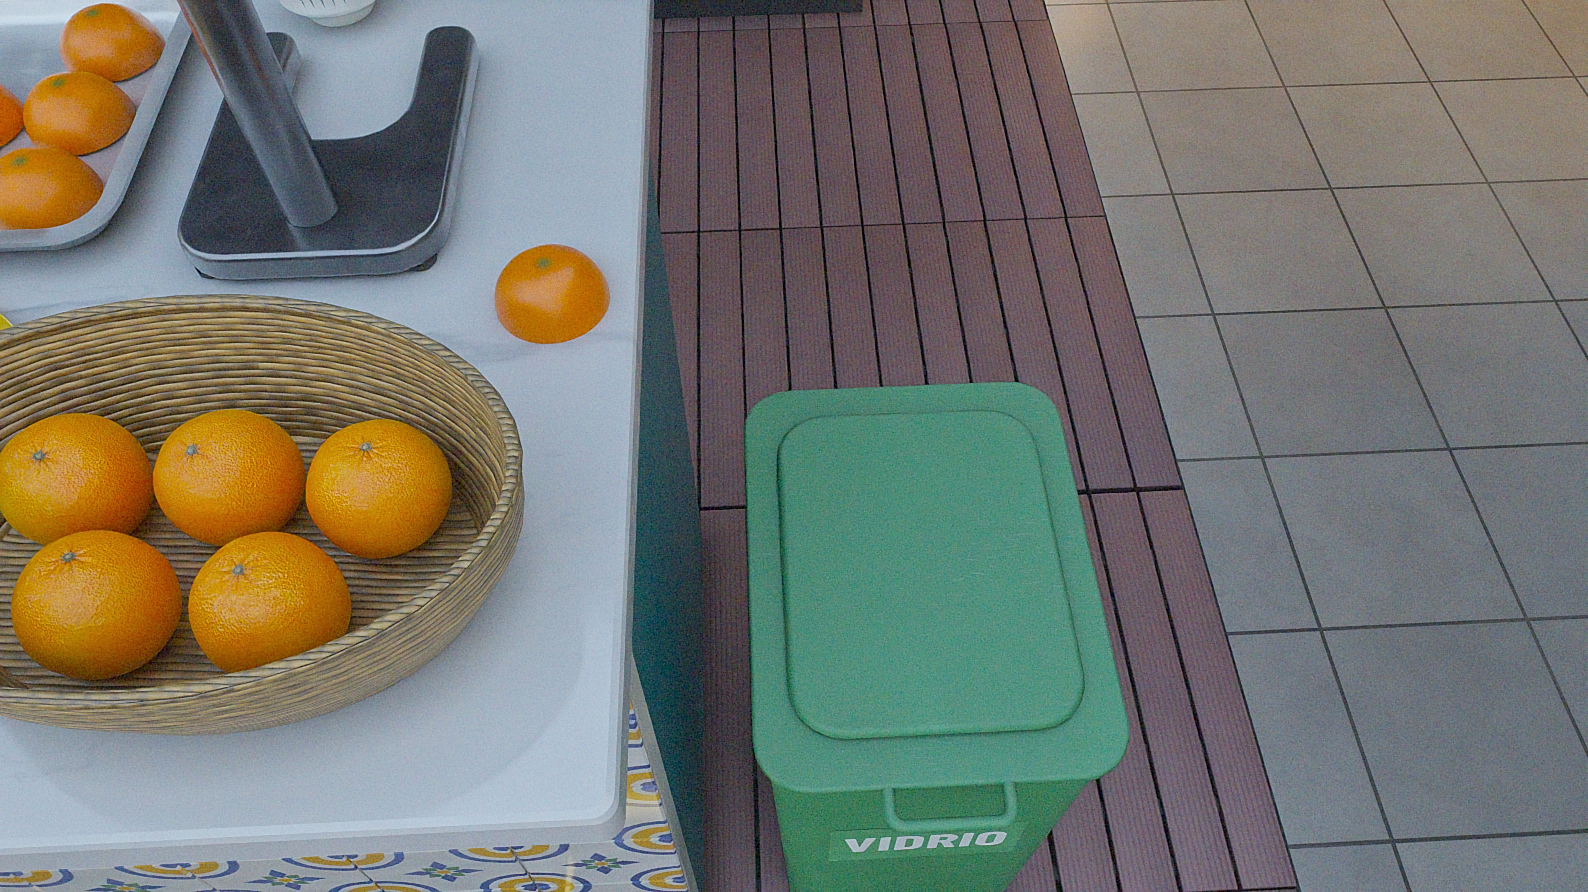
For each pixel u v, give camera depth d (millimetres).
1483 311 1996
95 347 651
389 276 791
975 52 2412
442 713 610
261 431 632
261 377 681
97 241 811
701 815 1466
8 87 905
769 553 1076
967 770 957
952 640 1011
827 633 1015
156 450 698
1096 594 1050
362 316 631
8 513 615
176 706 517
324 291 783
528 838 595
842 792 951
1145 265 2061
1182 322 1983
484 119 884
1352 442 1838
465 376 610
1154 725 1570
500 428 591
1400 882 1451
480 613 644
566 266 749
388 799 584
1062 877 1457
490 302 777
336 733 604
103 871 1073
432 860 1096
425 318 769
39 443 616
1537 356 1938
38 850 574
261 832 576
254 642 567
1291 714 1578
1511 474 1802
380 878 1136
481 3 969
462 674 623
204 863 1068
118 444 635
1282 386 1903
